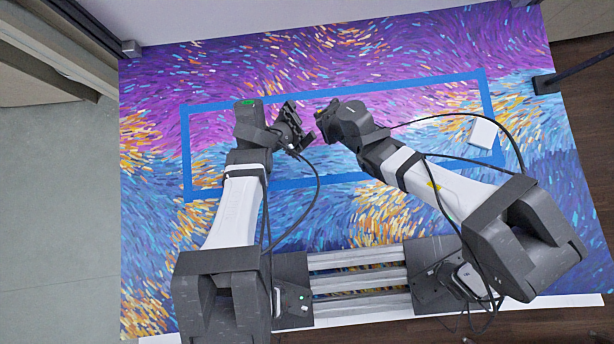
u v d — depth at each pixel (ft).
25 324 5.174
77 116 5.757
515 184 0.948
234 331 0.873
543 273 0.935
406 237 2.313
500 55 2.528
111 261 5.290
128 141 2.516
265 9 2.347
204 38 2.634
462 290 1.665
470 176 2.373
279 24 2.558
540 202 0.906
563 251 0.944
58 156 5.638
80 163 5.603
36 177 5.585
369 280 2.167
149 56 2.637
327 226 2.347
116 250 5.318
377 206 2.359
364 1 2.390
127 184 2.456
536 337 4.882
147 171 2.468
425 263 2.132
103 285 5.228
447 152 2.410
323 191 2.393
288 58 2.590
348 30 2.614
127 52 2.548
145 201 2.427
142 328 2.270
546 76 2.444
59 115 5.770
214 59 2.612
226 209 1.065
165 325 2.267
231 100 2.544
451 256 2.103
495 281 1.060
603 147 5.335
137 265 2.346
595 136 5.370
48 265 5.318
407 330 4.949
